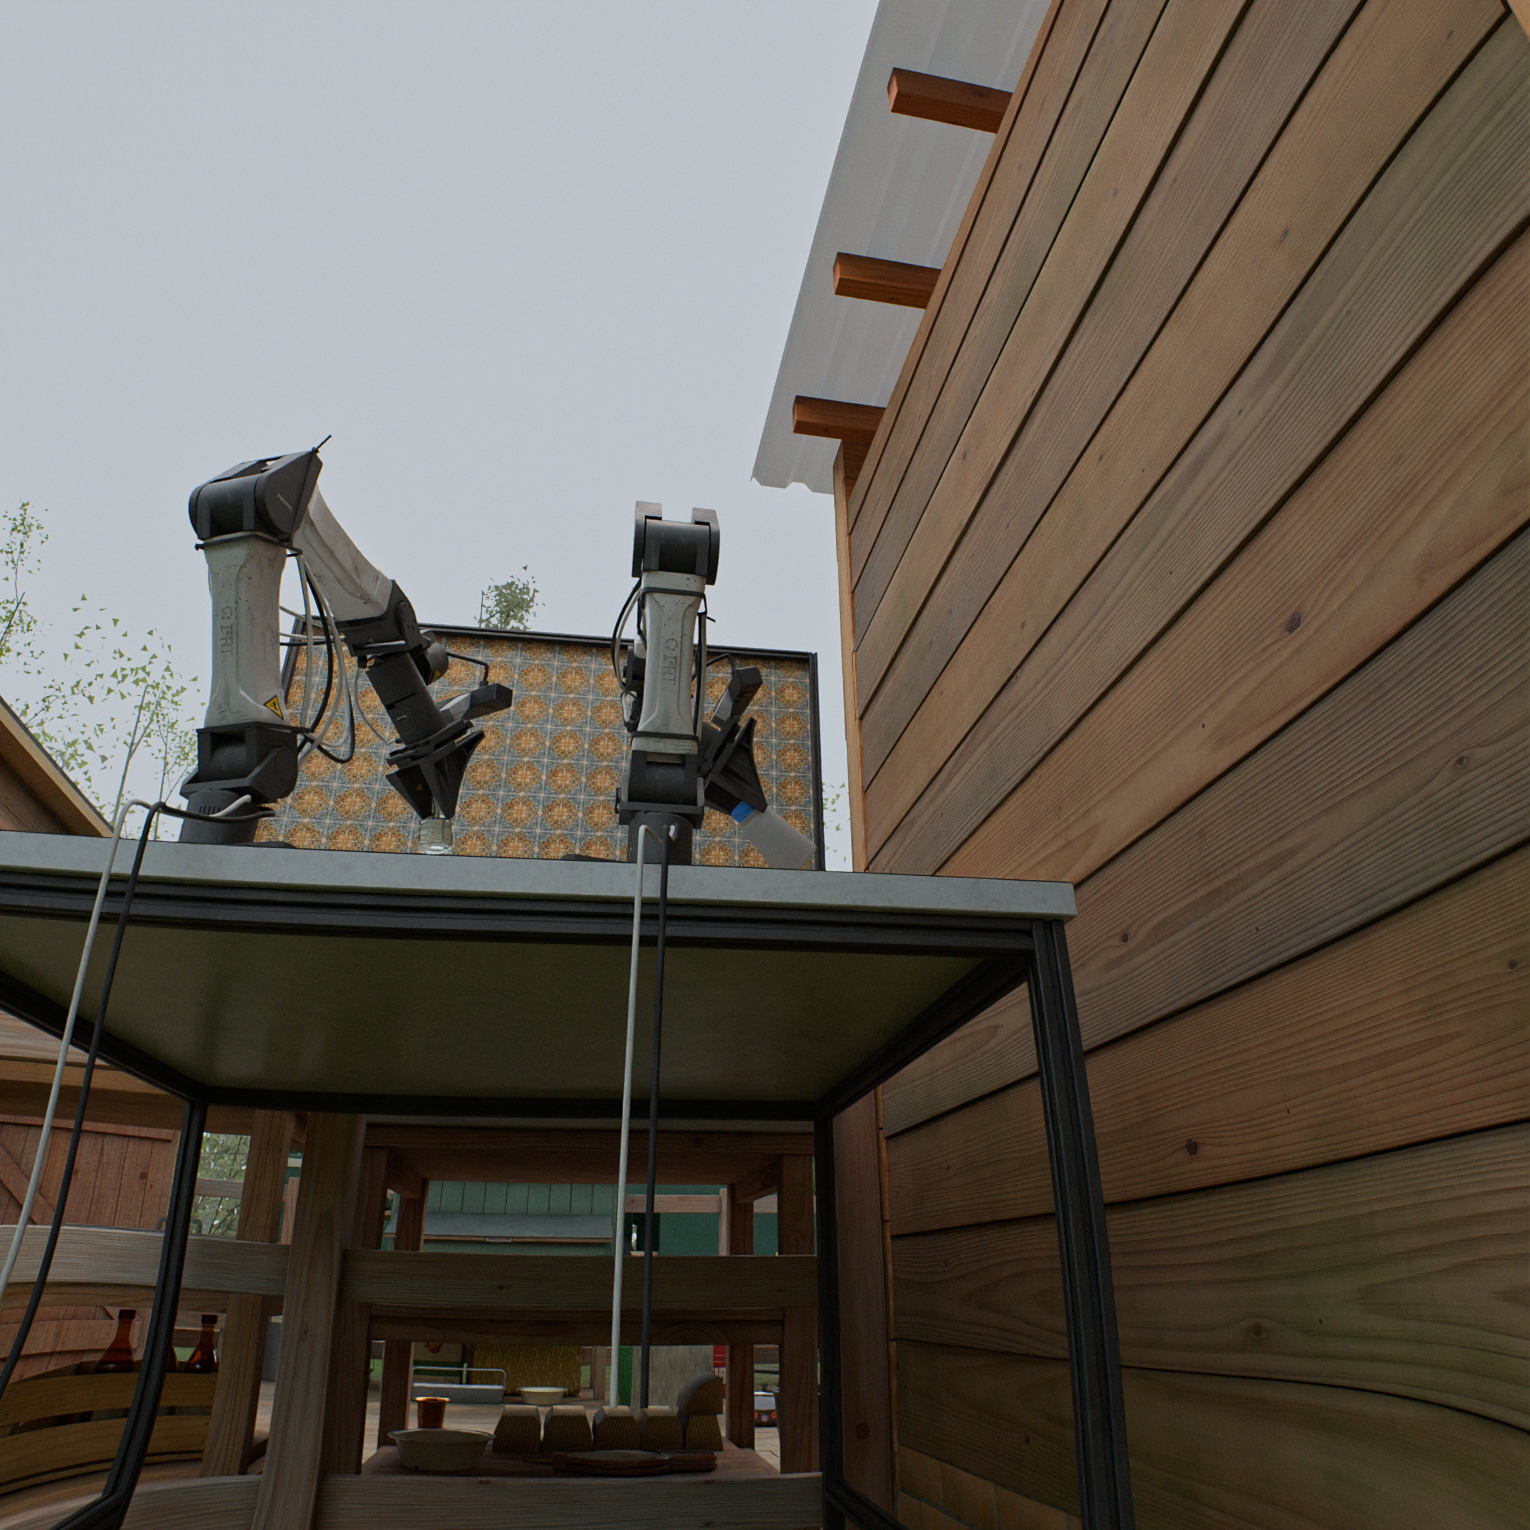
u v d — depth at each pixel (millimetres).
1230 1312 893
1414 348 765
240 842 905
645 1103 1827
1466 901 690
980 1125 1513
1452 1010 689
